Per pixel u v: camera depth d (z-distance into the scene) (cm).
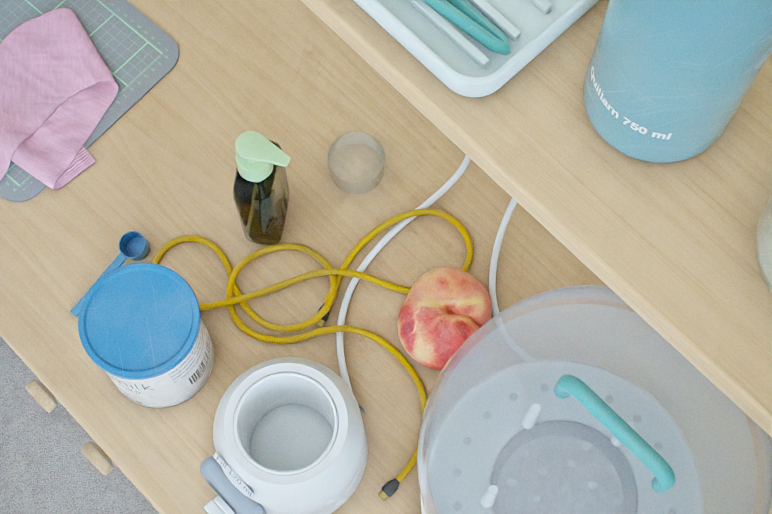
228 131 129.7
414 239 125.8
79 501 202.3
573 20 71.5
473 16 71.5
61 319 122.8
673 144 66.9
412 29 72.0
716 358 65.9
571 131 70.3
